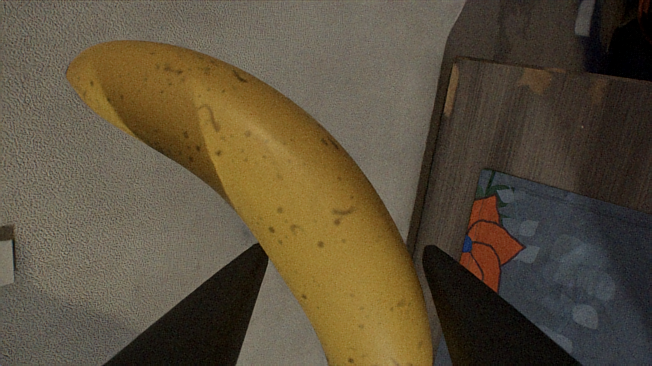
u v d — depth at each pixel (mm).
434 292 118
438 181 453
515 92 396
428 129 466
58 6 193
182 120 112
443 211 453
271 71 292
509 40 558
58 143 209
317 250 108
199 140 112
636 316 353
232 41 264
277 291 358
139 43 121
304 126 112
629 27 988
